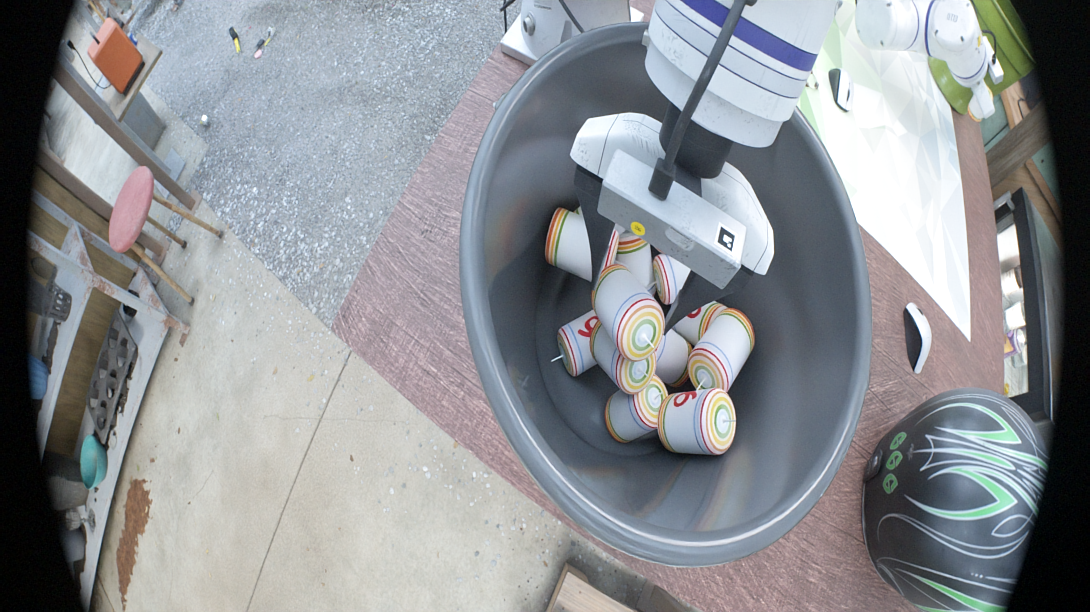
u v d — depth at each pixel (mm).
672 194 204
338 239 1416
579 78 310
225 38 1781
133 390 1060
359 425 1230
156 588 966
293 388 1251
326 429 1219
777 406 297
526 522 1169
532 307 433
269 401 1231
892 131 609
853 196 552
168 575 994
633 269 432
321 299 1352
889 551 331
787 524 196
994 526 199
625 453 422
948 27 414
